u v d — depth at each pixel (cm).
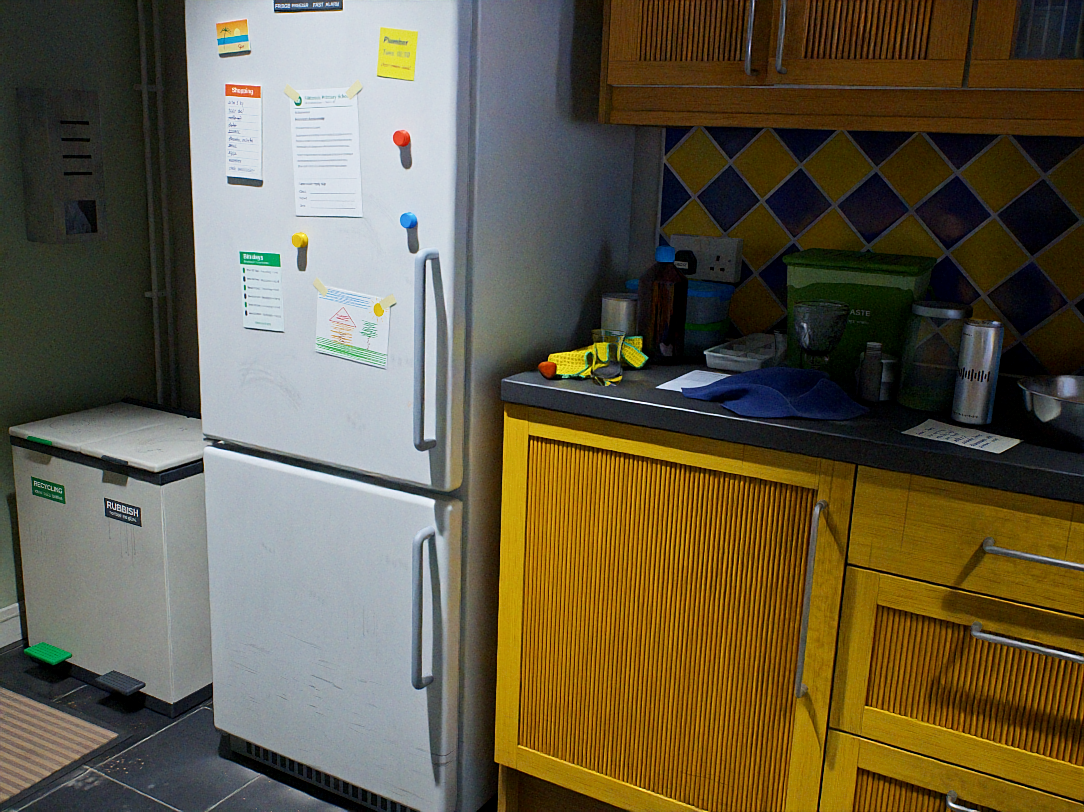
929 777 158.5
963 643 152.8
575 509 181.1
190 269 302.1
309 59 180.1
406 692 196.7
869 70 162.5
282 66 183.3
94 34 271.7
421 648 187.8
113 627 248.5
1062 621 144.9
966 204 196.6
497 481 196.2
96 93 262.3
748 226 218.0
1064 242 189.7
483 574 196.9
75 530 248.7
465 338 182.0
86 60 270.9
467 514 189.6
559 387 177.0
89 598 251.0
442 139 169.9
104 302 286.5
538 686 192.3
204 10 189.7
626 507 176.3
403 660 195.6
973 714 153.8
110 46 276.2
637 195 229.7
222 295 200.9
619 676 183.2
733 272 217.9
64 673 262.4
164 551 234.3
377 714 201.5
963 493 148.2
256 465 205.1
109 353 290.3
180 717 244.8
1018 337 196.6
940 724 156.6
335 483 195.8
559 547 184.4
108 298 287.4
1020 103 156.1
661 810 183.6
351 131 178.5
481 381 186.2
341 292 186.2
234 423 205.9
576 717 189.7
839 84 164.8
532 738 195.2
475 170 175.3
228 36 187.5
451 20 165.1
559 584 185.7
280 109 185.3
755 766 173.5
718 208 220.4
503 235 185.2
